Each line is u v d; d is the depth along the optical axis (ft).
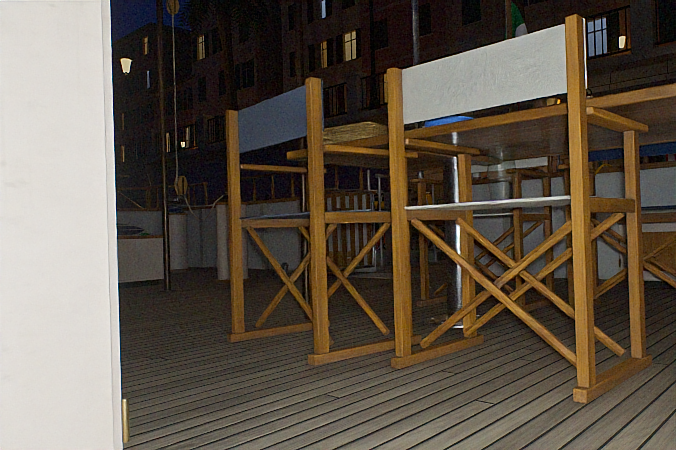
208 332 7.632
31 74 1.840
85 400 1.938
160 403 4.411
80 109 1.953
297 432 3.670
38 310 1.836
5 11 1.789
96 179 1.987
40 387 1.834
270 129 6.422
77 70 1.949
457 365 5.345
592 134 6.651
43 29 1.871
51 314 1.865
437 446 3.359
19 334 1.793
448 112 5.074
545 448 3.278
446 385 4.670
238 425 3.842
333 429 3.705
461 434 3.543
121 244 14.897
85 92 1.968
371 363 5.535
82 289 1.941
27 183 1.822
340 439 3.522
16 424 1.779
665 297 9.767
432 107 5.193
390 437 3.530
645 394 4.255
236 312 6.911
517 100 4.611
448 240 7.758
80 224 1.942
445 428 3.659
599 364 5.214
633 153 4.978
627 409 3.923
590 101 5.184
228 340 6.897
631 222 4.999
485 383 4.694
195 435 3.673
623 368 4.654
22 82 1.820
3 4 1.785
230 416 4.039
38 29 1.860
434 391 4.507
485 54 4.807
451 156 7.531
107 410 1.993
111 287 2.090
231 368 5.508
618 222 11.378
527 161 9.641
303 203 10.490
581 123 4.146
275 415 4.030
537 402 4.142
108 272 2.011
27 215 1.820
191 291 13.539
